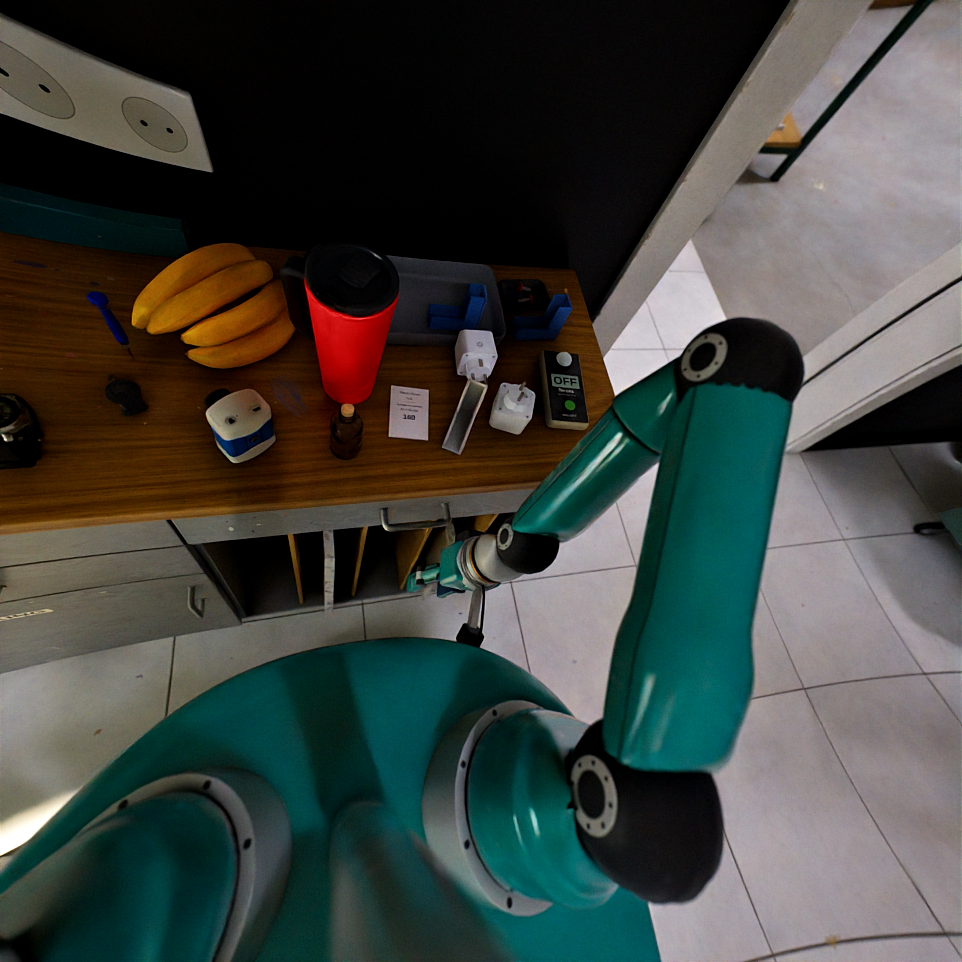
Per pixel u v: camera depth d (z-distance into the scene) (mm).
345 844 341
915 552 2137
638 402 482
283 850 473
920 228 3169
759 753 1630
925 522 2142
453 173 793
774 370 408
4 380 655
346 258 602
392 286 591
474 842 474
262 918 449
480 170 797
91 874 368
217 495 653
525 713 512
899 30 2626
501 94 711
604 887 430
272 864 456
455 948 140
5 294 700
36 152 711
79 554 748
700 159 840
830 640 1866
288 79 658
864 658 1870
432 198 823
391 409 765
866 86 3670
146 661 1330
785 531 2025
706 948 1402
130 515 624
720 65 750
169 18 615
